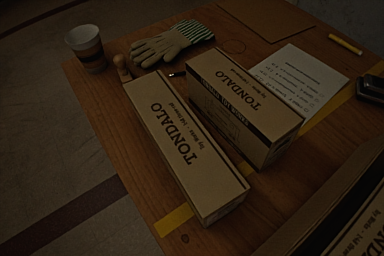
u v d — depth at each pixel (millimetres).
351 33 1799
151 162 482
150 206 431
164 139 382
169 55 623
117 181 1305
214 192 333
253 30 737
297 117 389
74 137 1468
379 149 314
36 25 2261
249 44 702
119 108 562
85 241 1123
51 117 1560
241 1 845
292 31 737
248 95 417
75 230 1151
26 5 2566
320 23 780
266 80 613
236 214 424
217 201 326
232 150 498
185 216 421
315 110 557
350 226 303
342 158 486
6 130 1501
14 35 2181
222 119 467
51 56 1942
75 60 667
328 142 509
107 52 684
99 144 1439
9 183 1284
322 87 601
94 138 1464
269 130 375
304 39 722
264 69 637
